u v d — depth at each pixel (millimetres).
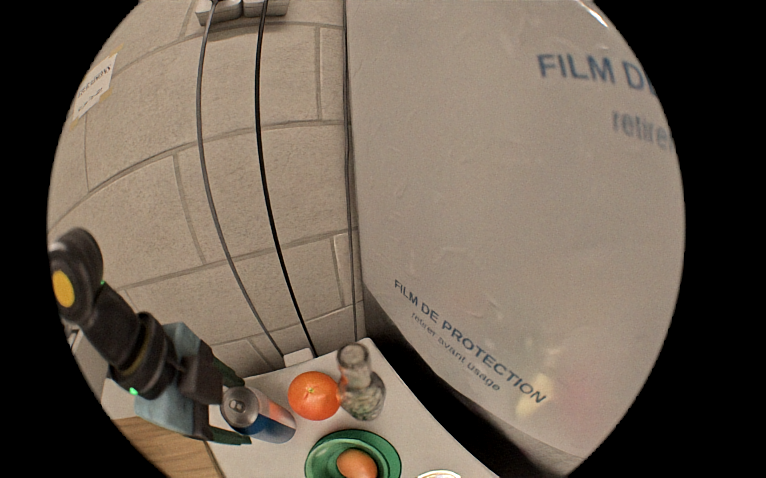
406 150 176
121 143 94
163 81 107
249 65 179
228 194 238
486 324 127
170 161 169
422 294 206
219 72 159
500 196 103
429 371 220
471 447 128
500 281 113
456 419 167
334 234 358
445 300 172
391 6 109
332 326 438
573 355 51
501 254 110
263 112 223
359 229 331
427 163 156
